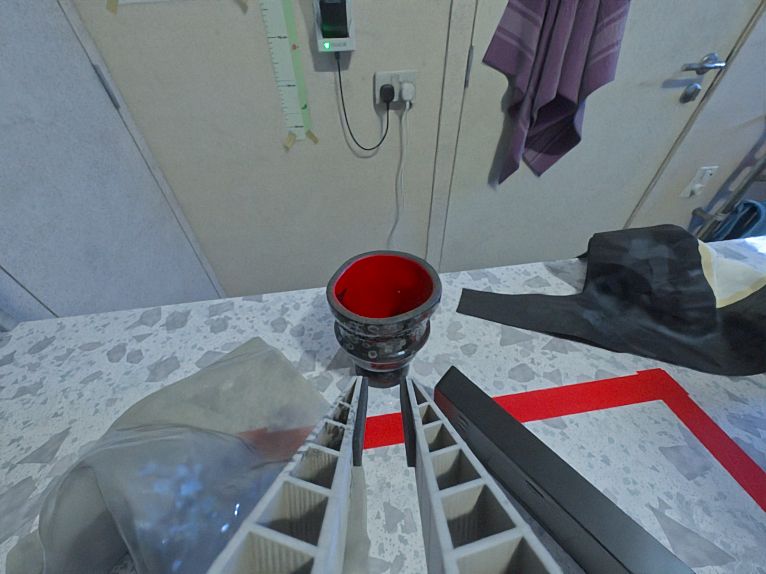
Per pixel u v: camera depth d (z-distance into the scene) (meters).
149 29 0.691
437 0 0.715
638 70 0.870
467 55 0.785
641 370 0.274
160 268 0.851
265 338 0.316
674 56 0.857
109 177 0.701
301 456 0.057
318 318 0.336
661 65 0.869
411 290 0.243
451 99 0.850
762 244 0.420
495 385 0.267
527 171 1.042
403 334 0.203
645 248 0.300
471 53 0.783
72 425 0.251
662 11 0.784
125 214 0.739
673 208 1.223
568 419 0.242
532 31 0.743
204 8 0.678
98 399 0.268
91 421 0.253
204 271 1.096
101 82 0.706
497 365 0.283
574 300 0.325
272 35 0.721
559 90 0.761
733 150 1.077
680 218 1.263
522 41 0.773
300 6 0.695
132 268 0.745
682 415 0.242
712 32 0.829
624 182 1.117
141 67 0.734
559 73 0.731
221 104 0.804
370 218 1.089
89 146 0.655
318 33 0.690
